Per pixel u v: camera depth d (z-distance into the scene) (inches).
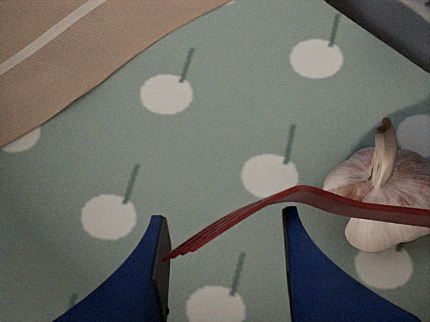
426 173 18.74
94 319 10.75
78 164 20.41
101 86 21.54
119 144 20.69
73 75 21.59
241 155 20.53
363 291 10.99
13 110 21.15
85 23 22.54
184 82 21.60
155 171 20.32
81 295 18.69
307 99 21.33
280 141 20.72
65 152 20.58
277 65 21.85
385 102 21.27
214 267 19.06
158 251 12.32
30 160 20.46
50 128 20.92
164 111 21.17
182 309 18.54
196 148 20.63
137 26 22.46
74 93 21.31
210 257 19.18
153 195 19.99
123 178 20.22
